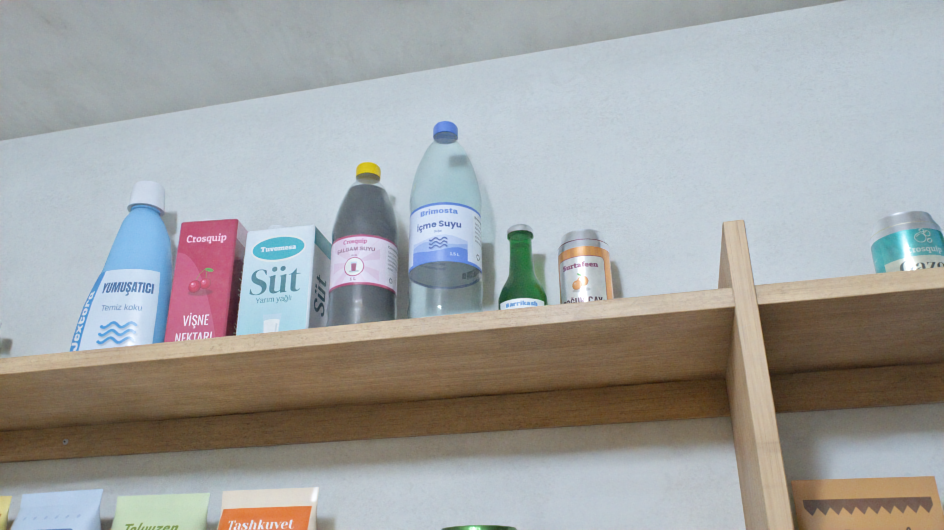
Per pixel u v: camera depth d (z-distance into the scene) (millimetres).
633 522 855
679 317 699
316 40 1092
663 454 874
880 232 820
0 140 1308
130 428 1032
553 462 899
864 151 950
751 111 1005
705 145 1003
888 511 753
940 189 911
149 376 848
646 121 1036
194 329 966
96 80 1167
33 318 1154
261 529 856
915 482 763
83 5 1025
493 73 1123
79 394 911
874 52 996
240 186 1155
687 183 989
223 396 926
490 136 1084
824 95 990
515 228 939
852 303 673
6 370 835
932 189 914
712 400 872
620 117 1047
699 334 742
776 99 1003
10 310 1170
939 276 647
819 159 960
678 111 1030
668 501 855
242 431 993
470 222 938
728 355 801
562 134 1059
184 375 846
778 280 916
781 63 1021
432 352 783
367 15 1048
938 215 901
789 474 836
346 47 1106
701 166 993
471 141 1089
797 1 1033
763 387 644
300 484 961
